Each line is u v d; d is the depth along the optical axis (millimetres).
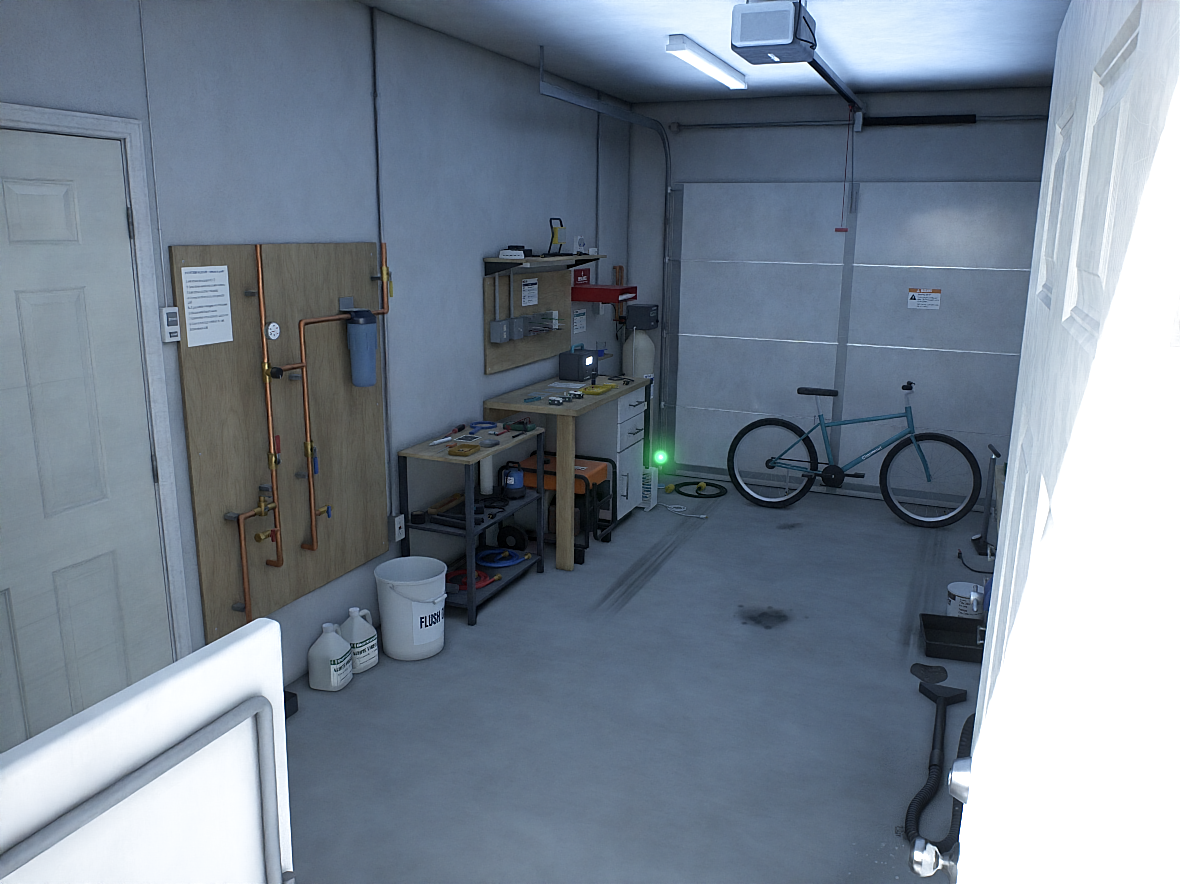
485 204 4702
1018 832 594
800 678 3752
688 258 6444
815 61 4246
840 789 3002
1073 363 577
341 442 3779
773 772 3094
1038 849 482
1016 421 1110
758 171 6173
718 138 6233
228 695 1304
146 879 1203
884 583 4780
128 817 1162
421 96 4078
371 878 2562
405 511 4233
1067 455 556
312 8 3375
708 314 6474
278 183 3311
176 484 3018
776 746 3252
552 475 5000
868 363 6106
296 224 3421
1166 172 340
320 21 3422
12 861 987
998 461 5906
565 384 5425
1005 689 822
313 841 2714
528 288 5207
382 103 3824
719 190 6259
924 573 4926
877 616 4367
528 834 2762
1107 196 505
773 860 2657
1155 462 333
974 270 5722
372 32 3713
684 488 6501
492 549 4884
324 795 2937
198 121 2944
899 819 2848
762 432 6499
